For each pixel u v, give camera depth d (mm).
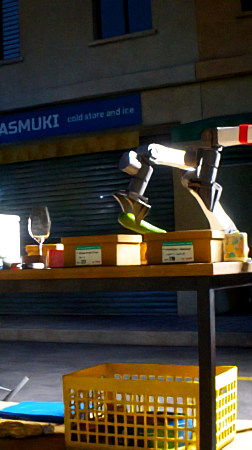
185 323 8136
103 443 2319
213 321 1905
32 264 2274
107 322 8736
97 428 2247
